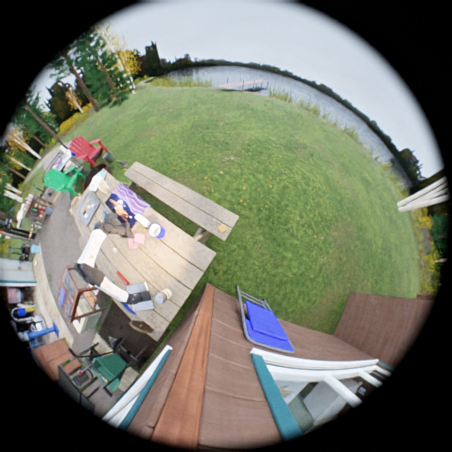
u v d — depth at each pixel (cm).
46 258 109.9
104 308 99.3
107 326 91.9
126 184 124.8
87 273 25.4
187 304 117.6
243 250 141.1
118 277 60.0
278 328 58.4
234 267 134.1
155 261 65.5
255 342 41.6
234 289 125.0
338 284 117.9
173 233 71.8
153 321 51.8
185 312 113.8
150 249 67.9
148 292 56.3
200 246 69.4
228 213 110.0
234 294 122.9
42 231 133.8
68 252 125.8
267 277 129.0
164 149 203.9
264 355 31.4
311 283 123.1
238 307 95.6
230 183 172.5
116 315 99.7
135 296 50.7
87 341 68.8
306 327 99.9
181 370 15.4
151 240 69.9
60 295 48.4
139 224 73.5
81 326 59.2
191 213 109.7
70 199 165.4
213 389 11.9
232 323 58.3
